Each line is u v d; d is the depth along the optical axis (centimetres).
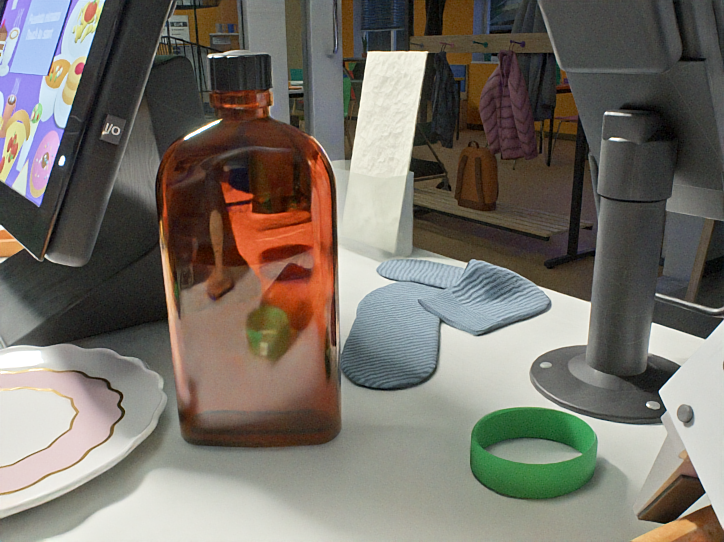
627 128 40.5
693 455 22.6
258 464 38.4
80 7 47.9
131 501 35.4
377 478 37.0
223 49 1142.6
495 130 390.5
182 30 1096.8
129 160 60.6
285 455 39.2
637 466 37.7
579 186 363.5
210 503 35.2
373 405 44.5
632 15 35.0
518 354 51.5
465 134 920.3
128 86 42.2
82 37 45.9
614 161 41.4
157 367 50.2
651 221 41.9
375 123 78.2
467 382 47.4
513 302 60.5
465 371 49.0
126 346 53.9
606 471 37.3
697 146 40.3
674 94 38.9
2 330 53.7
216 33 1108.0
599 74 41.7
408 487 36.2
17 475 36.4
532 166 673.4
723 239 354.5
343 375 48.6
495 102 384.3
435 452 39.3
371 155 78.7
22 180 49.1
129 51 41.7
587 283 343.7
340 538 32.5
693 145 40.4
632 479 36.6
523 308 59.1
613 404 43.0
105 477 37.4
